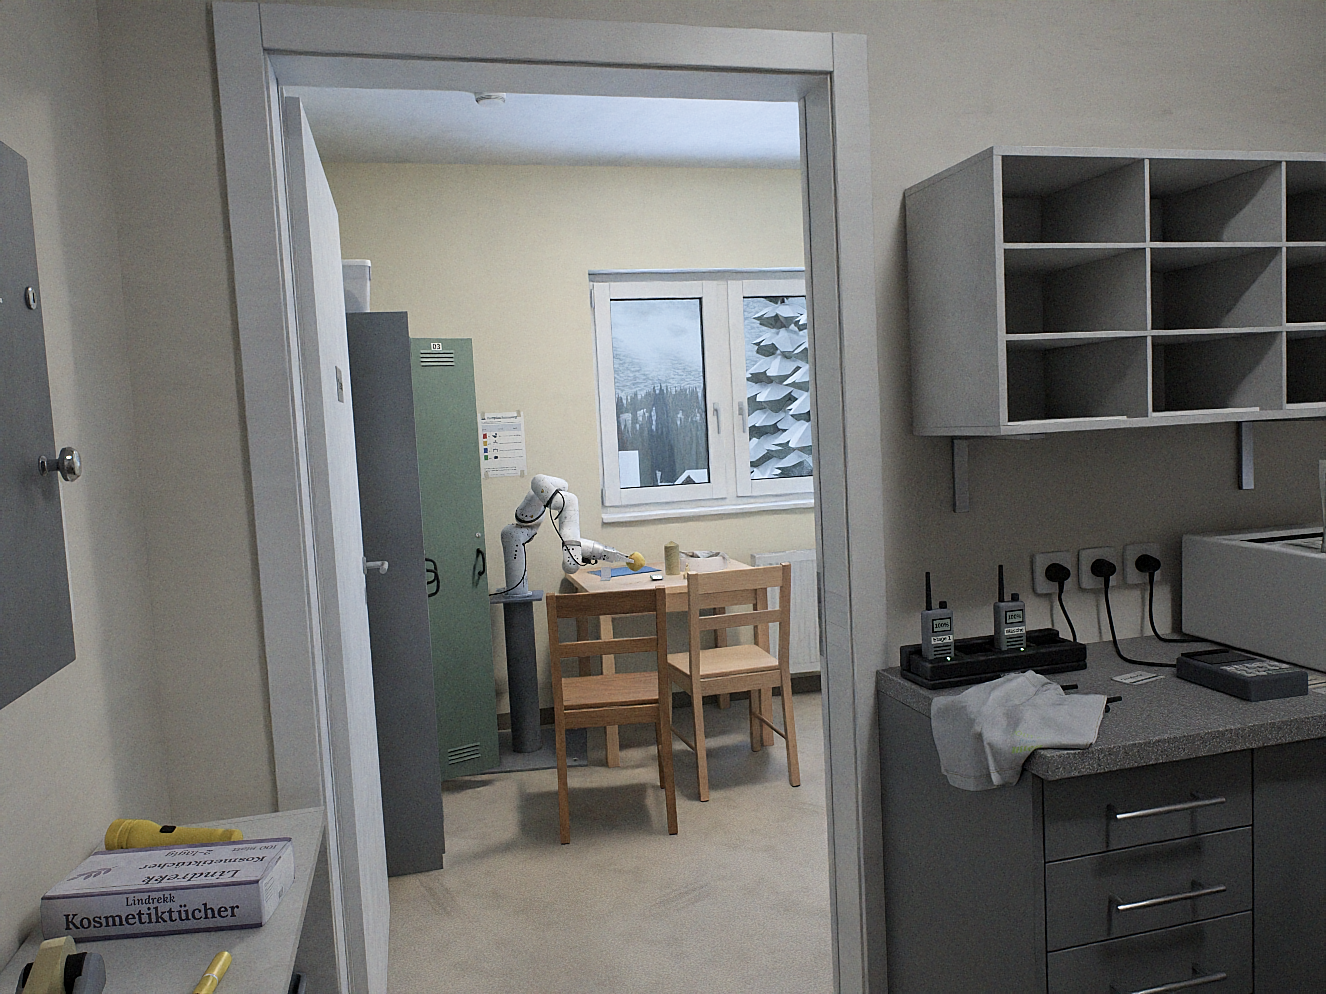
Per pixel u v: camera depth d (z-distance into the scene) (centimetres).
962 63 193.0
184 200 160.0
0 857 100.0
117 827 122.8
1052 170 175.0
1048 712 150.9
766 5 182.4
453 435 377.6
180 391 161.6
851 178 187.3
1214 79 207.8
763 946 262.6
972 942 166.5
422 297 444.3
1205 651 178.9
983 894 162.1
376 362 304.7
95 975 90.3
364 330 303.2
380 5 165.7
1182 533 212.7
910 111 190.9
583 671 461.7
